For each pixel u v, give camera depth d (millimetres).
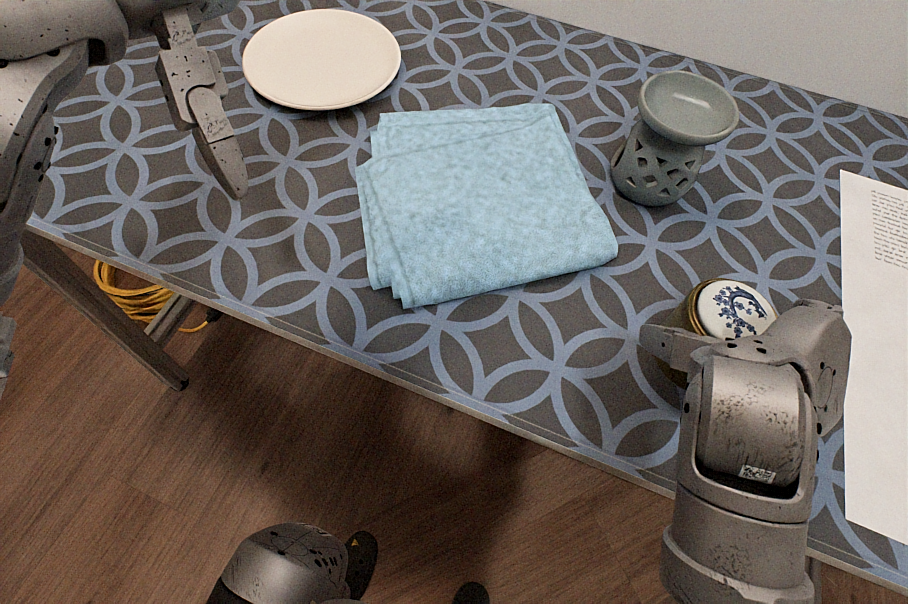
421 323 515
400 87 706
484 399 476
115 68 695
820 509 440
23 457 1128
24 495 1088
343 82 693
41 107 228
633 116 700
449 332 511
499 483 1152
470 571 1057
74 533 1055
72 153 610
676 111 557
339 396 1239
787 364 307
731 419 251
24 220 250
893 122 722
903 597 1072
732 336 426
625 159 585
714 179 644
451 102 695
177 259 540
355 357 492
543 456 1188
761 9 692
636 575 1068
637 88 733
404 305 509
